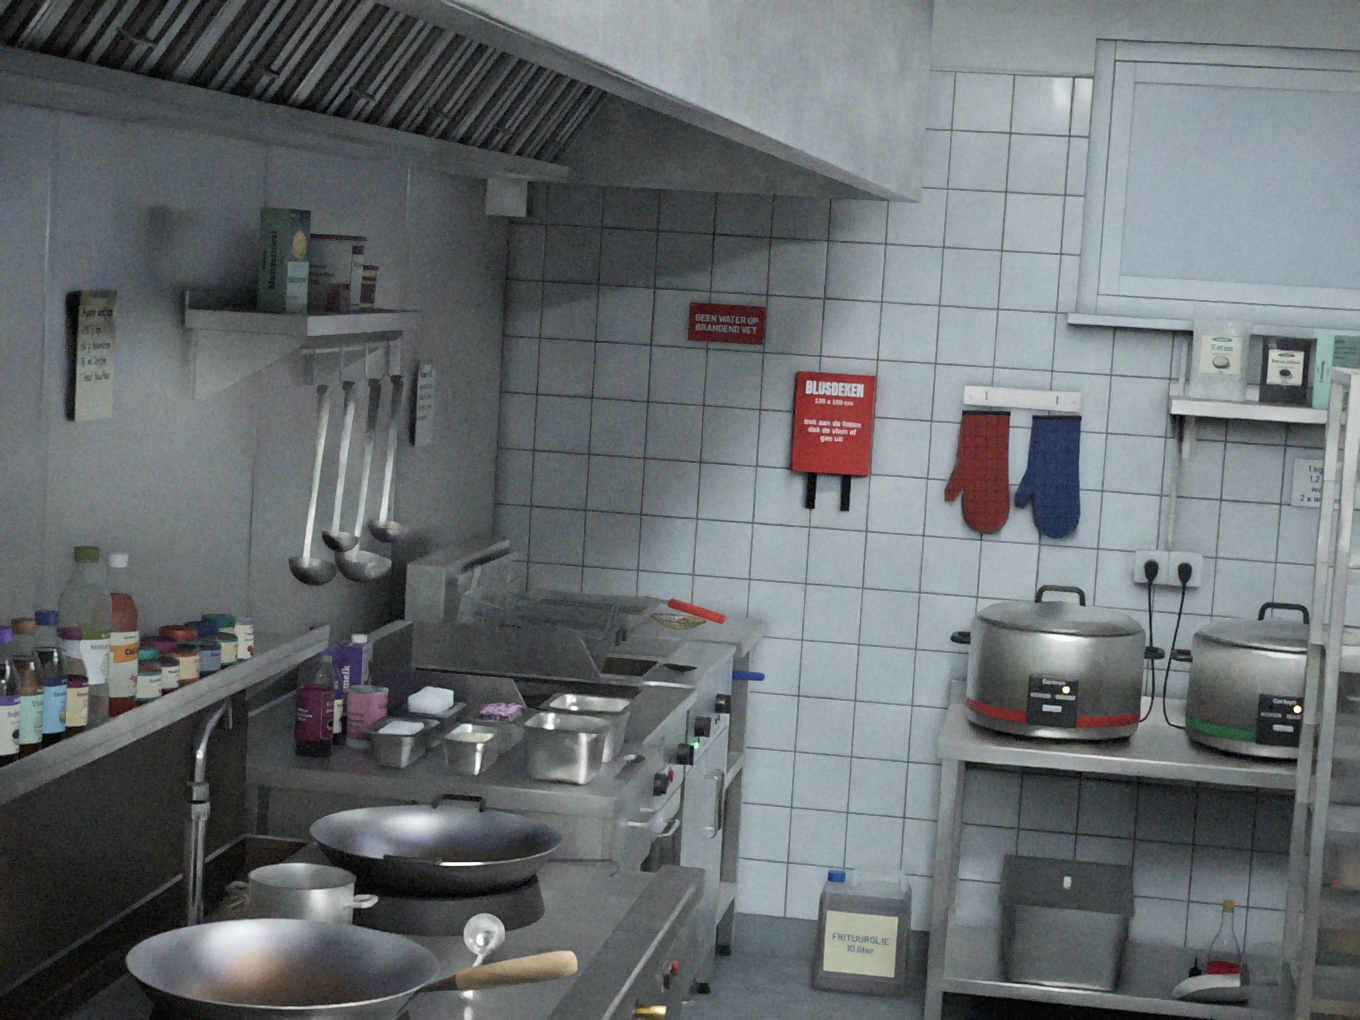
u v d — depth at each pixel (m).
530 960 3.169
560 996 3.635
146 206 4.194
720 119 2.999
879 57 4.818
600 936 3.966
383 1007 3.188
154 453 4.314
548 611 5.937
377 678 5.014
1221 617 6.549
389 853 4.198
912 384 6.625
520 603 6.542
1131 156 6.520
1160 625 6.576
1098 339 6.537
